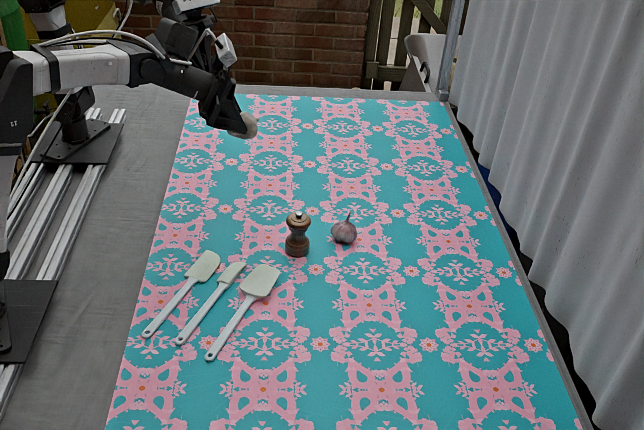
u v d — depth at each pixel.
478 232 1.422
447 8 3.465
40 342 1.086
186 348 1.096
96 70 1.004
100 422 0.968
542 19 1.309
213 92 1.154
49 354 1.067
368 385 1.059
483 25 1.667
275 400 1.022
